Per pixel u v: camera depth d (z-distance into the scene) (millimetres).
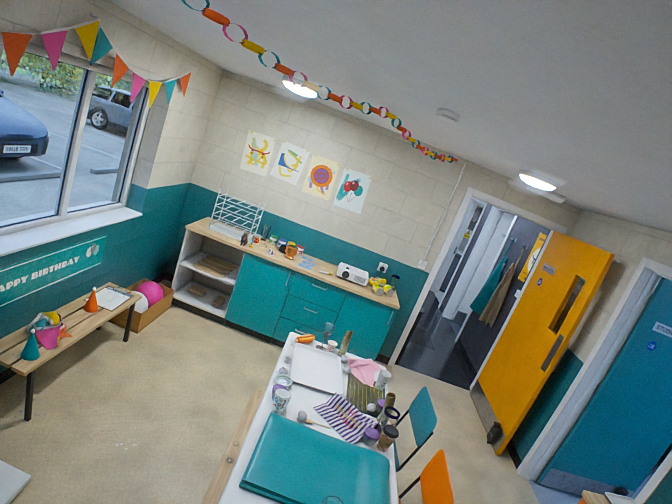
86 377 2485
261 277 3590
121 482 1897
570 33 638
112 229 2850
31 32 1526
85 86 2238
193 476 2109
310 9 1071
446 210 3820
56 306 2475
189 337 3396
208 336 3524
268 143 3817
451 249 7689
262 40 1728
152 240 3605
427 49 1049
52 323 2116
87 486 1796
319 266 3803
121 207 3153
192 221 4068
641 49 574
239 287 3632
